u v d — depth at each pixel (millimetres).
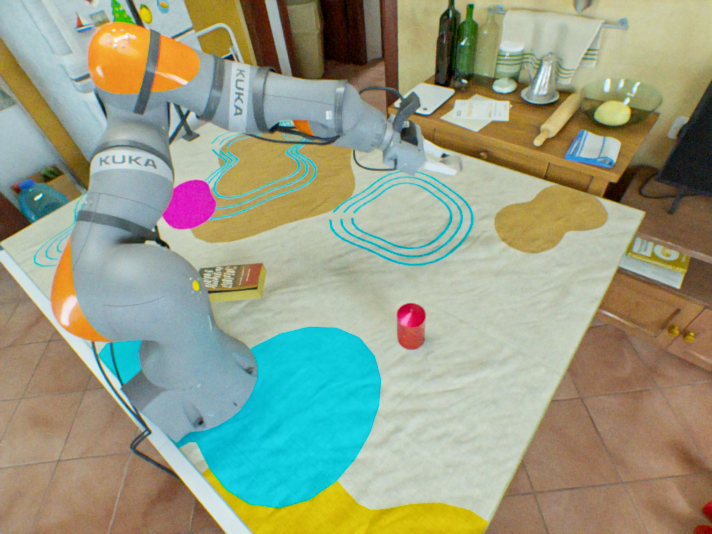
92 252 648
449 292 1071
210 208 1428
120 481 1546
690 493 1325
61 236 1413
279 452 844
